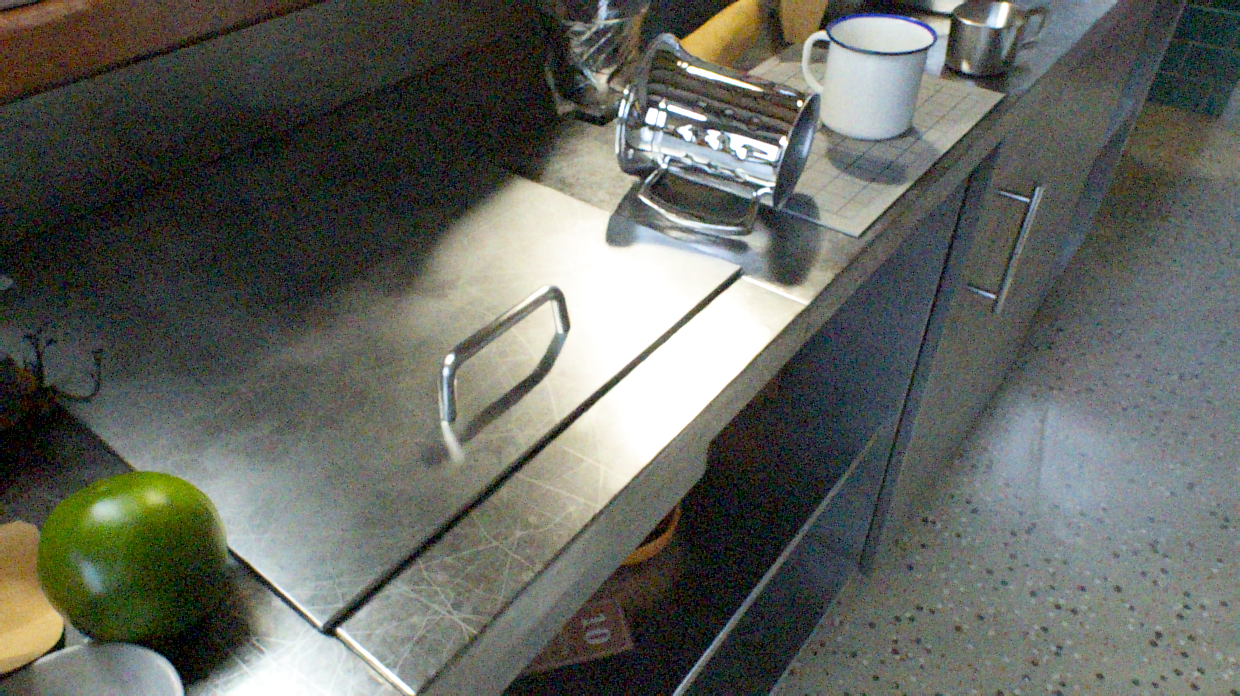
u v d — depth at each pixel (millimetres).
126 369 526
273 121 766
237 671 382
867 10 996
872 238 639
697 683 1200
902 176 701
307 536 430
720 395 514
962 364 1232
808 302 581
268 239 634
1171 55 2747
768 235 643
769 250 628
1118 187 2449
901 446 1165
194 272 603
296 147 742
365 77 824
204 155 729
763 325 562
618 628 898
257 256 617
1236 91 2692
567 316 541
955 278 982
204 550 374
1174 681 1335
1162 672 1346
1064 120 1089
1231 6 2595
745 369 531
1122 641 1385
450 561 424
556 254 616
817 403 1150
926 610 1427
